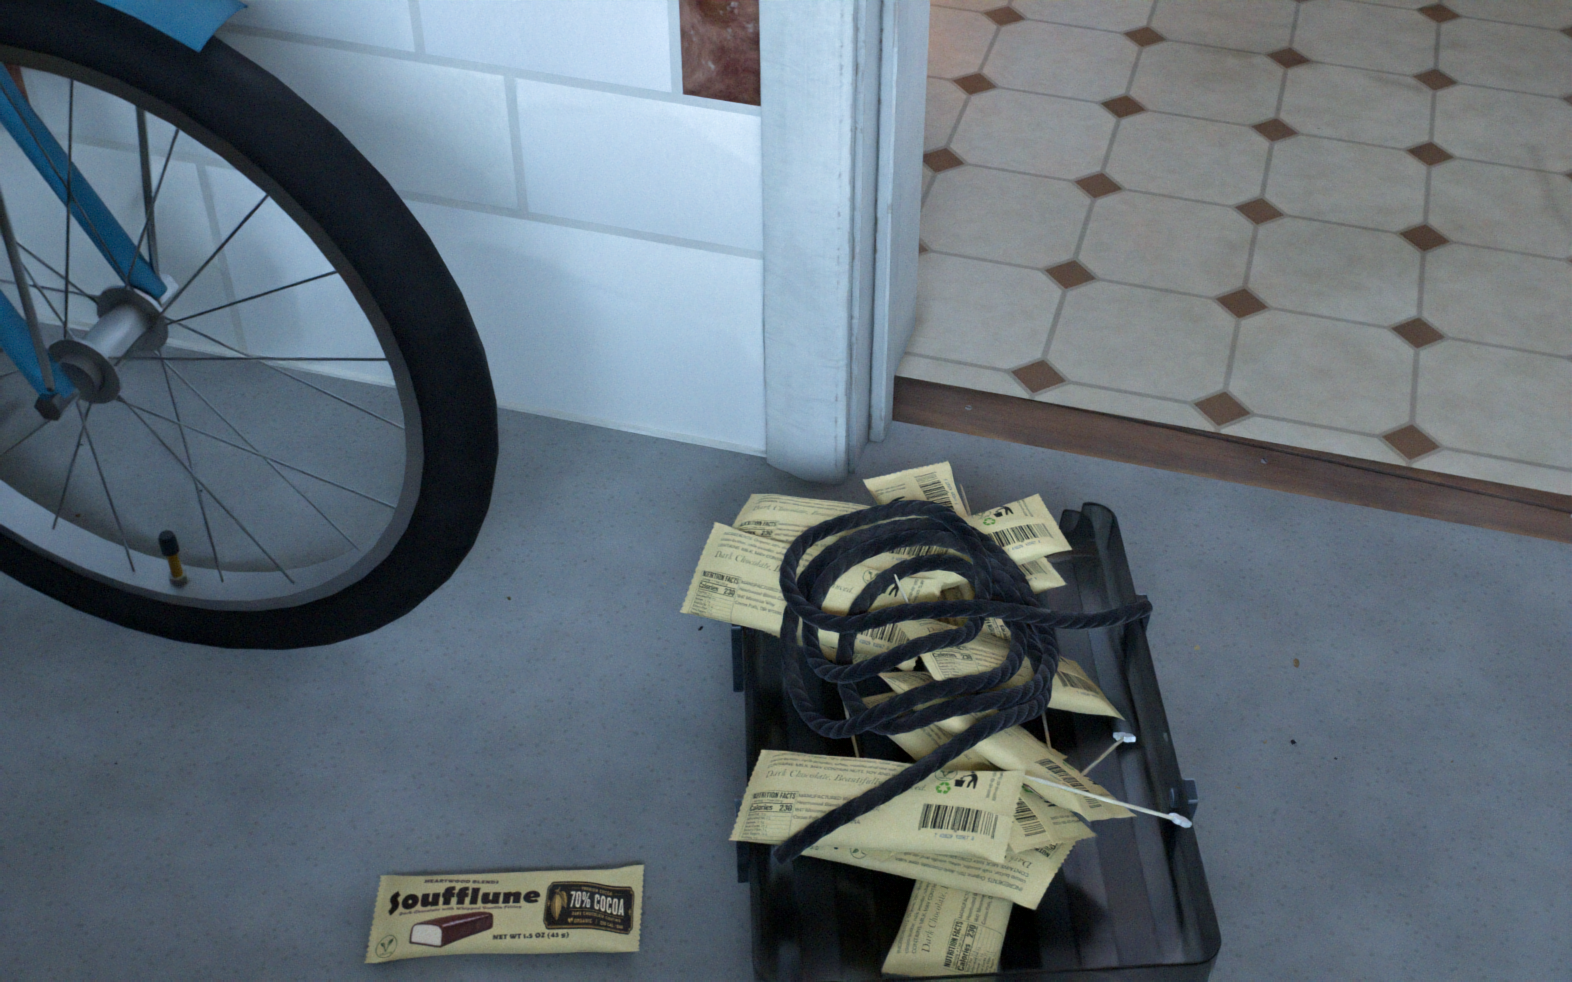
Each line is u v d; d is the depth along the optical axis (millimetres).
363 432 1507
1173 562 1432
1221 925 1185
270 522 1425
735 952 1156
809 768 1101
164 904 1165
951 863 1085
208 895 1172
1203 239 1761
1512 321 1683
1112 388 1588
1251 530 1462
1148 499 1484
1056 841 1072
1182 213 1793
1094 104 1939
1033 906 1055
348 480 1463
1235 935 1180
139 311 1190
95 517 1421
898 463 1505
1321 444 1543
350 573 1242
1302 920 1190
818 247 1344
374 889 1180
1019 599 1197
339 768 1251
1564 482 1520
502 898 1156
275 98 1027
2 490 1305
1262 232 1774
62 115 1456
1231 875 1214
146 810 1219
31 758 1247
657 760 1267
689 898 1184
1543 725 1322
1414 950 1177
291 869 1189
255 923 1158
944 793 1073
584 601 1376
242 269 1511
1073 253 1735
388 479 1466
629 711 1298
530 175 1392
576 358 1487
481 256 1445
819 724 1151
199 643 1314
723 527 1242
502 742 1273
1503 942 1184
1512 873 1225
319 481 1461
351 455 1485
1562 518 1482
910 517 1243
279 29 1363
